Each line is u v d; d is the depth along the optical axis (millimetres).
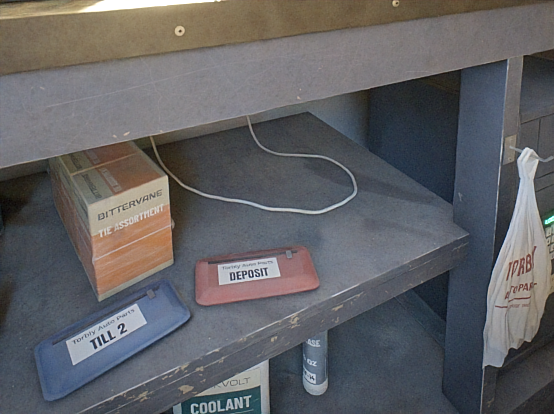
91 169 733
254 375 786
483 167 750
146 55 427
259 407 802
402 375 936
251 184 972
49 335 607
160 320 609
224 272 693
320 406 879
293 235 799
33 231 830
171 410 879
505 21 667
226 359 590
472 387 822
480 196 762
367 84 561
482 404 808
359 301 690
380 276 702
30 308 653
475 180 768
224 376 593
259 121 1309
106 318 613
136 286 690
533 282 748
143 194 683
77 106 405
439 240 776
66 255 763
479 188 762
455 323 845
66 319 632
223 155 1108
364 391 905
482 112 741
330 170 1022
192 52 447
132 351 571
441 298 1026
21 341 599
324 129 1245
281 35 485
